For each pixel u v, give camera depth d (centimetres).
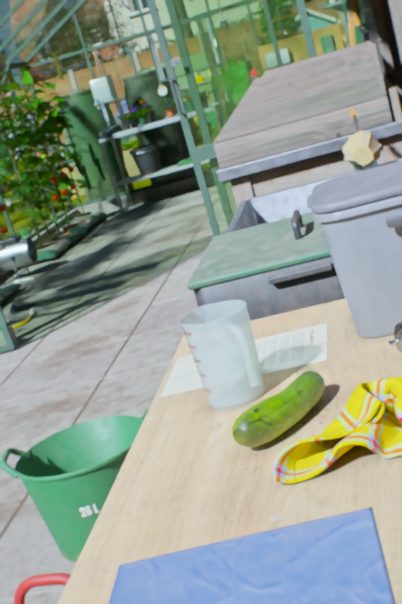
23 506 320.6
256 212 286.2
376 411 99.1
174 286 579.4
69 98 1017.4
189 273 604.4
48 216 862.6
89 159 1029.7
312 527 87.3
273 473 100.4
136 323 517.3
